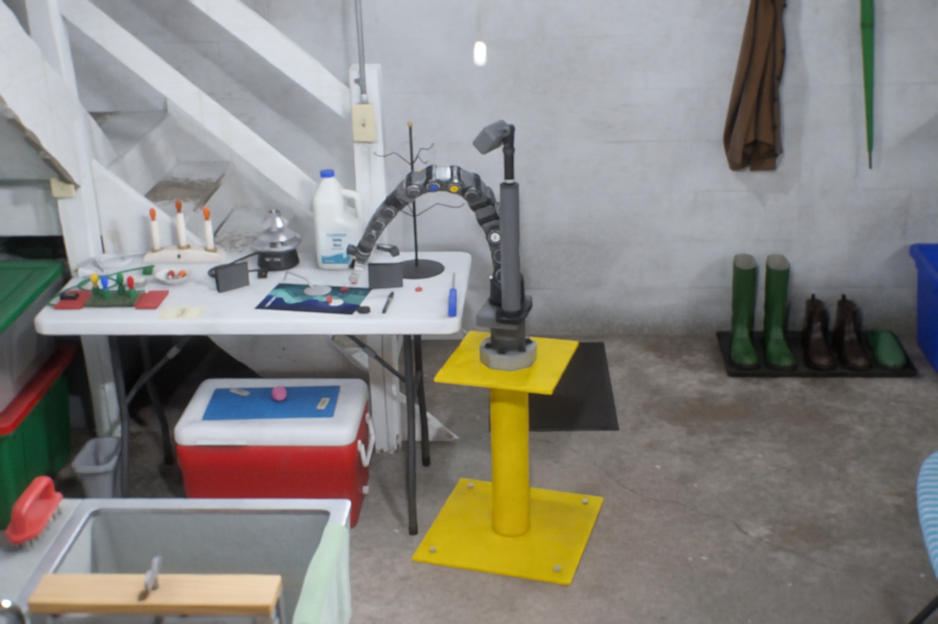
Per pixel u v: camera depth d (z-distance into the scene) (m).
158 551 2.439
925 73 4.695
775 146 4.657
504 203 3.317
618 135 4.857
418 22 4.737
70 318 3.591
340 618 2.271
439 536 3.818
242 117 4.926
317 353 4.296
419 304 3.610
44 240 4.622
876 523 3.844
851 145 4.817
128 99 4.927
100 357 4.251
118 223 4.156
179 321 3.555
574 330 5.186
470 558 3.705
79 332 3.585
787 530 3.820
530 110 4.841
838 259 4.998
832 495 3.997
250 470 3.804
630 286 5.099
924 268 4.714
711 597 3.522
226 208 4.916
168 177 4.765
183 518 2.411
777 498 3.989
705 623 3.416
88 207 4.063
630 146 4.872
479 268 5.109
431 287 3.729
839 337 4.930
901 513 3.892
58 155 3.823
